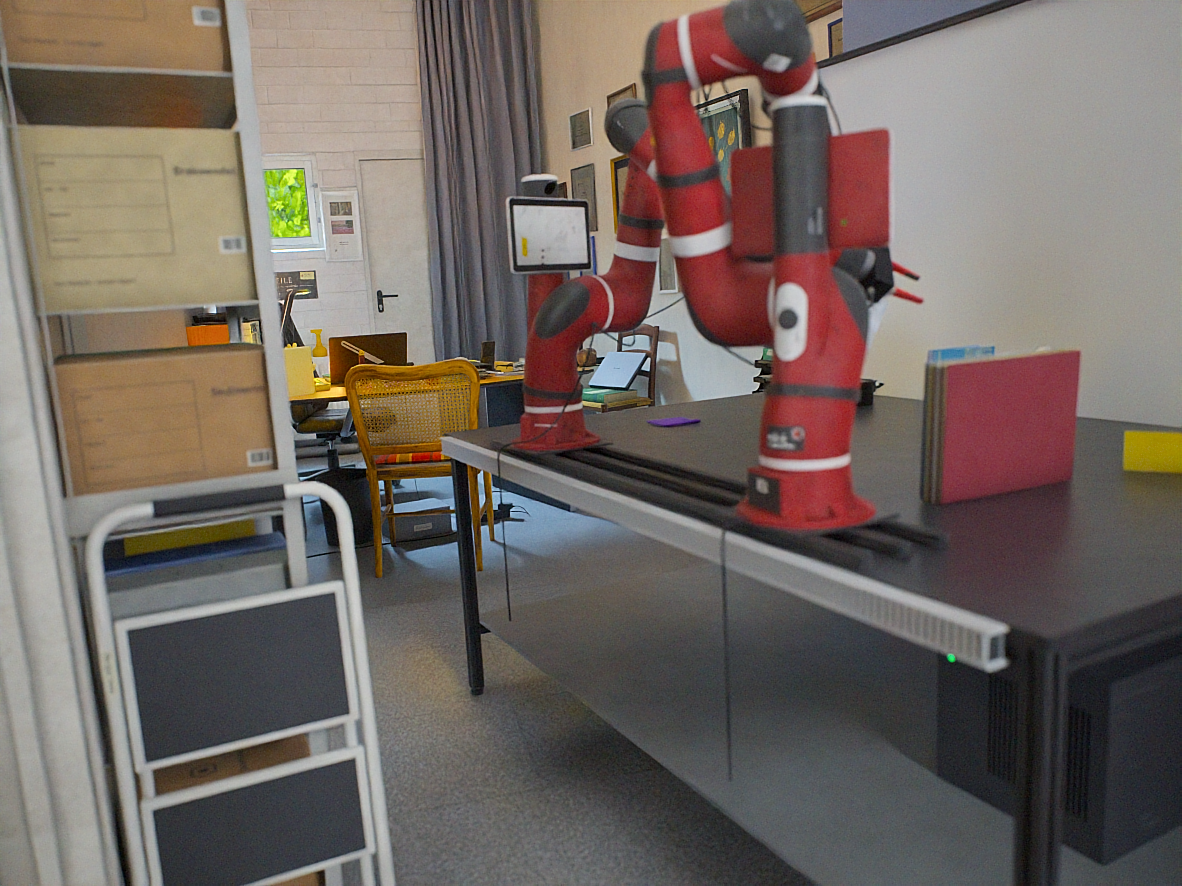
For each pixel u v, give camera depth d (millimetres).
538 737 2478
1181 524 1377
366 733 1624
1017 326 2469
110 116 1721
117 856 1397
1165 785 1525
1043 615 1056
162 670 1477
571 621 2664
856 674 2214
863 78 2824
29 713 1255
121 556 1881
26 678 1248
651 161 1929
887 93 2751
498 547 4309
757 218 1445
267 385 1569
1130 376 2218
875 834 1586
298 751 1798
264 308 1523
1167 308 2122
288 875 1573
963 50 2505
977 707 1648
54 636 1267
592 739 2451
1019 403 1591
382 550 4366
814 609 2653
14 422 1214
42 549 1247
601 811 2116
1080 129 2248
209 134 1489
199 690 1501
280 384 1550
